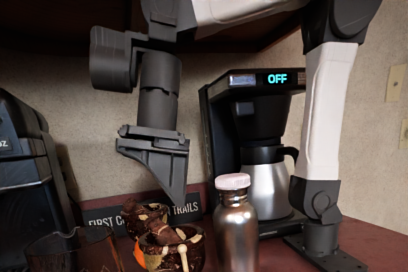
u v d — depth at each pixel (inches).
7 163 14.98
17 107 14.81
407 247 20.97
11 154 14.88
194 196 32.30
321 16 15.21
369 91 39.44
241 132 23.71
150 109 14.82
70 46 26.46
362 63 37.63
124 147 15.09
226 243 16.45
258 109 21.77
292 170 39.43
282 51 33.53
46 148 19.92
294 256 21.56
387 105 41.28
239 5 14.13
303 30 17.02
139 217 22.53
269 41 29.85
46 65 26.54
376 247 21.56
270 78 20.20
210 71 31.64
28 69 26.25
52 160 21.50
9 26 24.70
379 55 38.12
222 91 21.17
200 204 32.87
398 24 37.62
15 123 14.67
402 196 48.57
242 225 15.88
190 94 31.77
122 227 30.50
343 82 16.26
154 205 25.67
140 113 15.12
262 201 24.24
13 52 25.73
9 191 15.50
